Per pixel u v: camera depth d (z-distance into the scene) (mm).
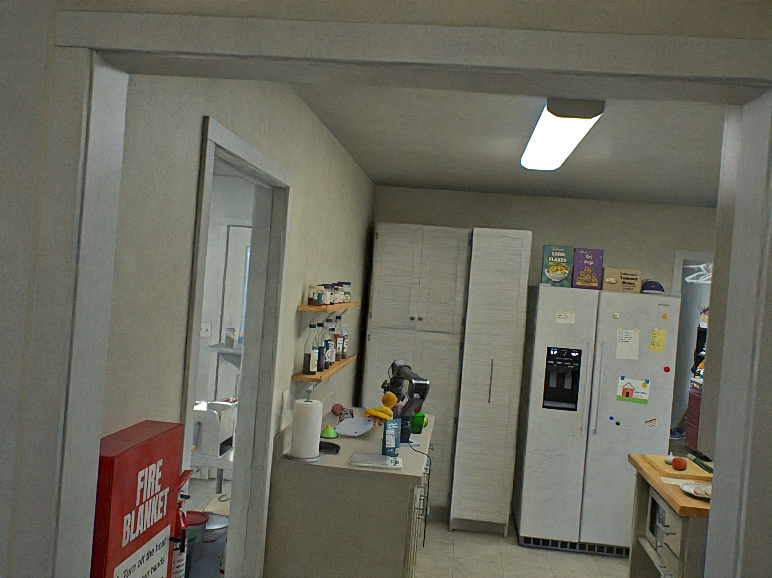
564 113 2761
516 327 4995
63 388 1230
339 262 4343
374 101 3040
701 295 10326
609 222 5525
